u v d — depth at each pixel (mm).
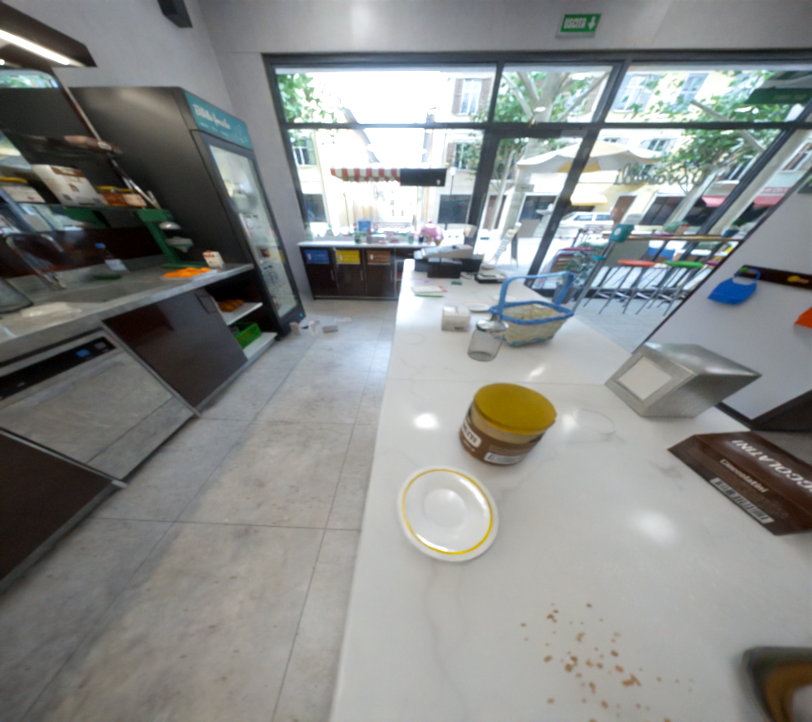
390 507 303
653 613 224
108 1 1381
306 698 623
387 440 392
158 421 1221
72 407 901
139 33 1540
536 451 377
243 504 1036
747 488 297
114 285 1318
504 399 318
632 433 409
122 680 645
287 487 1101
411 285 1244
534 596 233
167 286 1251
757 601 232
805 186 1187
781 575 249
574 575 247
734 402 1419
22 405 783
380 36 2012
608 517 295
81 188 1184
